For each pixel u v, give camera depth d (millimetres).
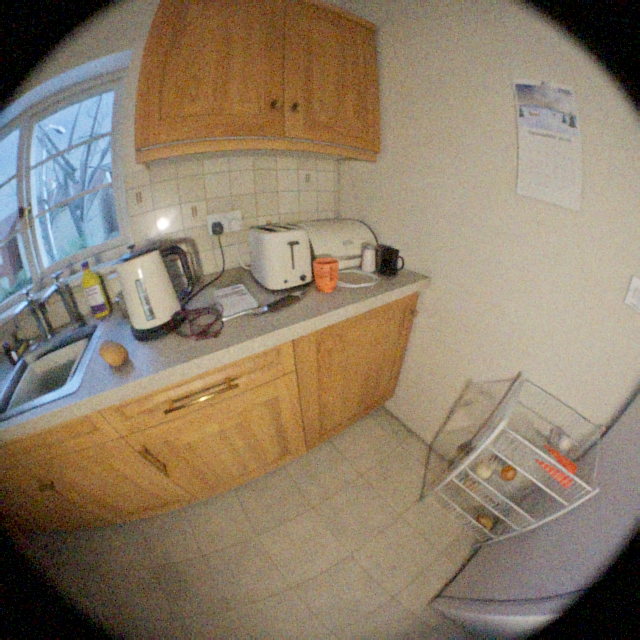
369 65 518
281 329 516
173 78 279
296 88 476
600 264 269
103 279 632
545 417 494
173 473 541
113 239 715
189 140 429
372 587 445
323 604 385
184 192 700
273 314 578
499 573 217
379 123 696
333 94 544
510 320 586
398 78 519
